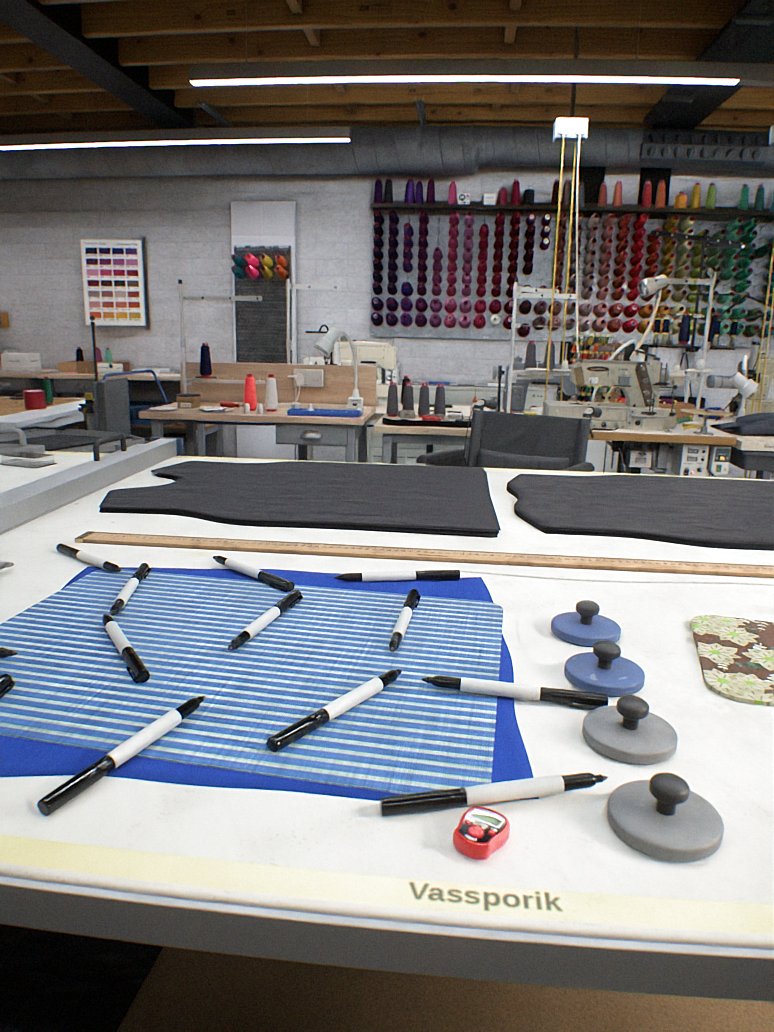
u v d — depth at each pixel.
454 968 0.369
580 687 0.613
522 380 3.832
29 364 4.860
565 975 0.363
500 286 4.695
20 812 0.440
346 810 0.453
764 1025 0.966
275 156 4.435
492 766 0.502
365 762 0.501
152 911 0.380
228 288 5.041
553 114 4.369
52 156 4.556
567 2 2.927
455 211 4.604
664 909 0.375
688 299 4.698
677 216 4.454
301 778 0.481
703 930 0.361
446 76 2.939
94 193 4.962
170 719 0.529
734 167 4.264
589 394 4.794
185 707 0.545
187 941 0.383
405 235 4.674
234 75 3.011
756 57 3.105
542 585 0.868
